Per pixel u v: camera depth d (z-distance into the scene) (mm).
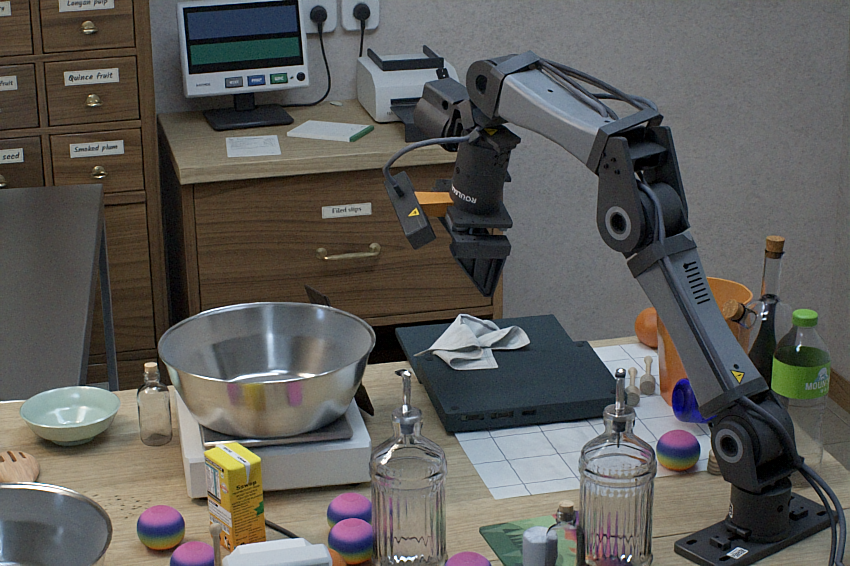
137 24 3162
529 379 2090
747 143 3970
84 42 3149
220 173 3197
